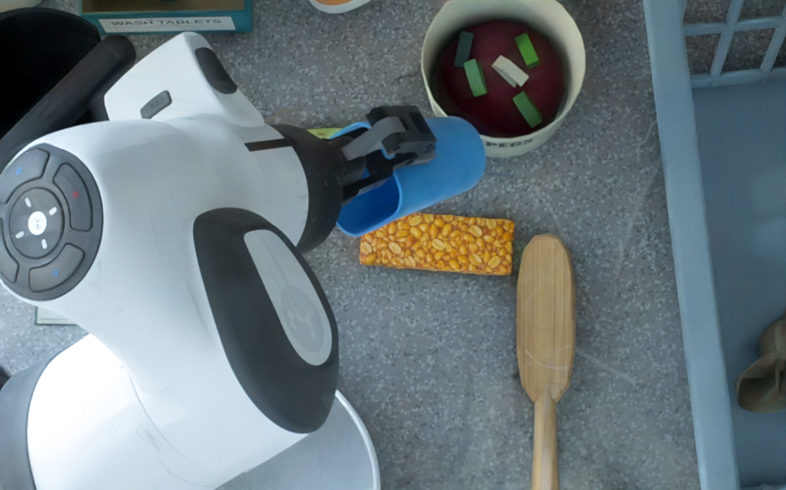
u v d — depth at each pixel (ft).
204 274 2.549
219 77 2.978
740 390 4.337
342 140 3.178
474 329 4.429
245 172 2.798
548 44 4.469
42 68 4.416
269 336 2.537
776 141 4.478
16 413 2.706
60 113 4.142
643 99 4.524
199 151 2.699
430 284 4.453
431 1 4.586
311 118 4.538
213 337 2.528
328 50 4.569
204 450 2.585
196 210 2.622
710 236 4.439
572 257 4.455
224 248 2.569
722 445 3.568
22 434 2.683
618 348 4.411
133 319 2.509
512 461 4.368
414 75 4.551
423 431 4.387
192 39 2.977
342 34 4.576
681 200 3.661
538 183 4.492
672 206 3.660
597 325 4.423
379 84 4.549
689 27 4.087
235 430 2.558
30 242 2.511
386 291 4.452
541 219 4.475
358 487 4.362
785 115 4.490
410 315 4.440
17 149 4.125
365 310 4.445
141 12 4.413
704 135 4.486
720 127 4.488
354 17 4.583
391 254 4.420
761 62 4.533
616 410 4.384
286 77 4.559
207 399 2.535
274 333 2.540
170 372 2.534
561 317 4.310
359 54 4.565
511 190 4.490
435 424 4.389
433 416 4.393
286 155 2.929
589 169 4.495
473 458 4.372
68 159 2.497
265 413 2.540
